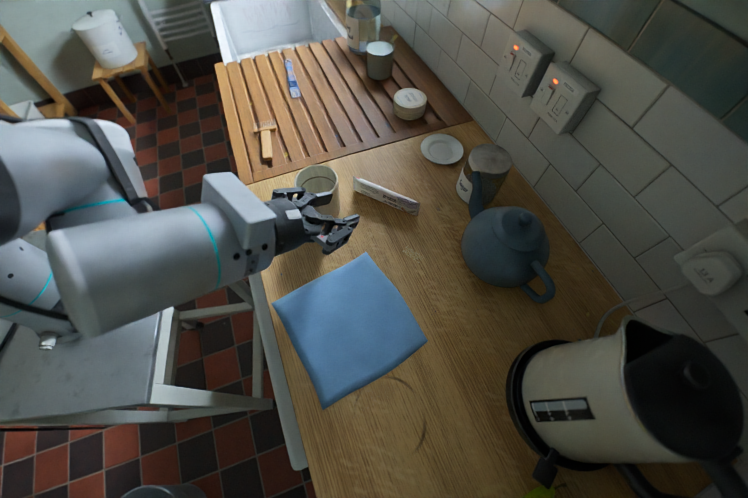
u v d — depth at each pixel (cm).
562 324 51.4
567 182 57.2
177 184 184.8
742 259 32.3
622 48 40.4
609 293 54.0
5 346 54.4
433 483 40.9
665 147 39.4
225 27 126.2
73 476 112.0
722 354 39.9
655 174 41.8
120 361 53.2
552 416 36.8
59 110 206.5
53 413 48.9
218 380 130.2
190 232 28.9
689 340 28.7
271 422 122.2
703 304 40.7
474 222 51.8
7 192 20.8
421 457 42.5
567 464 39.9
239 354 135.5
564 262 57.2
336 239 42.7
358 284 55.5
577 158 53.3
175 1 194.9
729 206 34.6
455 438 43.6
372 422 44.8
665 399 25.9
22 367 52.5
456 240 59.8
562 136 54.7
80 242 23.1
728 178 33.8
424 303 53.6
